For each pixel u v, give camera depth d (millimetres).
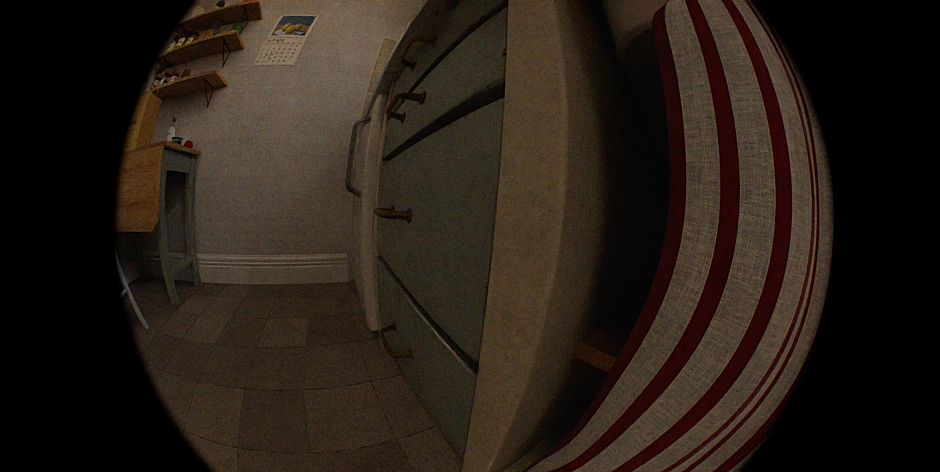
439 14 229
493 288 135
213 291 424
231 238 582
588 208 116
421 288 252
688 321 53
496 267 133
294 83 662
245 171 602
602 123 123
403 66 396
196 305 268
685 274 60
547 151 100
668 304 67
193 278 344
